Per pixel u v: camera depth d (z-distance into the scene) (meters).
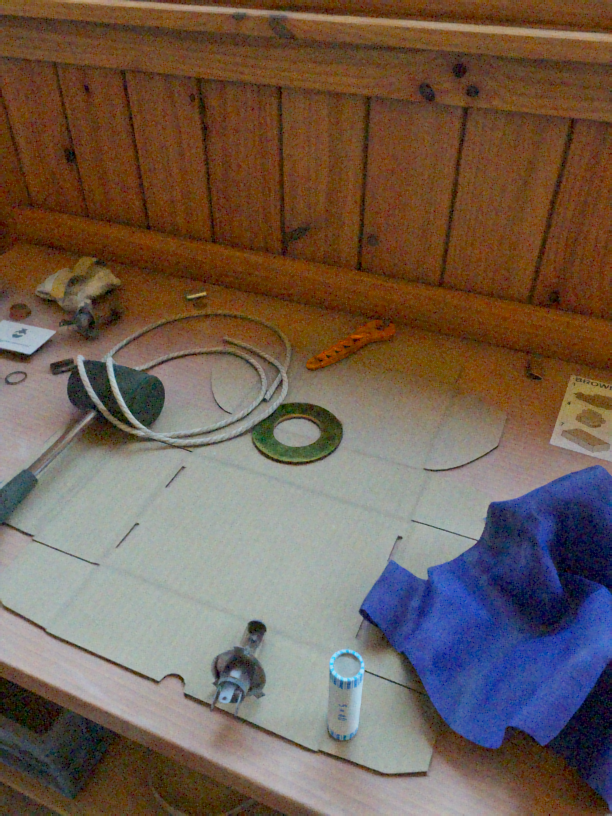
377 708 0.493
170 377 0.818
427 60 0.706
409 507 0.647
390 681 0.512
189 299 0.958
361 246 0.884
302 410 0.755
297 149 0.837
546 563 0.528
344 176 0.833
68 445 0.682
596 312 0.805
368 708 0.493
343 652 0.439
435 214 0.814
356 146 0.804
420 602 0.547
